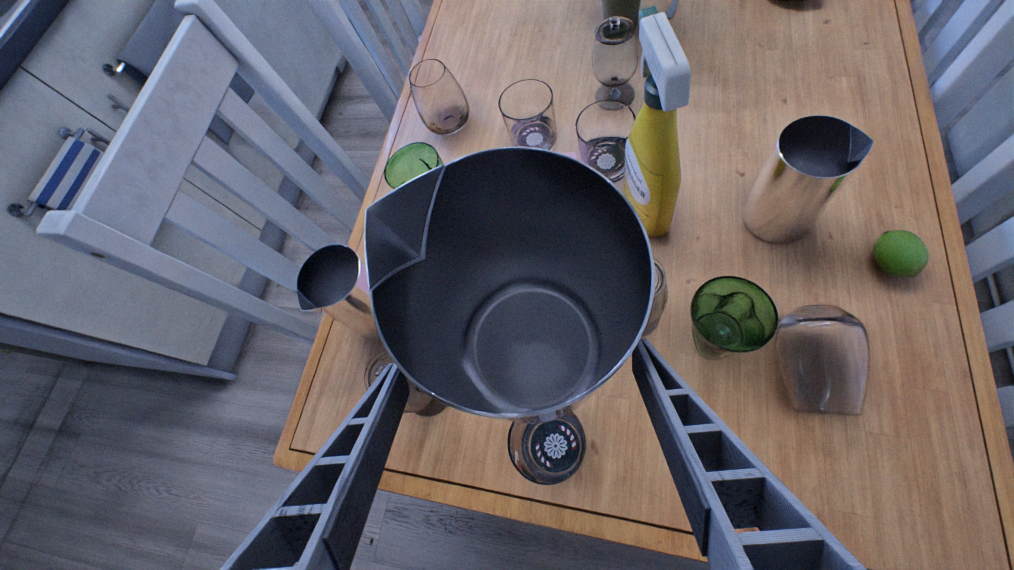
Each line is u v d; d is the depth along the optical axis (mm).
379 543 1232
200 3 641
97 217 539
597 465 521
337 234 1698
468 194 161
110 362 1583
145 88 597
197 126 658
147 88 596
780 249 581
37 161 972
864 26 695
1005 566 419
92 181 539
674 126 466
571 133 724
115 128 1115
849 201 588
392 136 805
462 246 192
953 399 479
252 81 765
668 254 608
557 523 510
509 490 529
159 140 606
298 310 1594
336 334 660
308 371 649
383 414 123
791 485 477
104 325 1116
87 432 1563
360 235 728
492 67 821
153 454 1478
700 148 665
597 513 506
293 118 842
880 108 633
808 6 732
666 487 498
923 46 1524
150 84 598
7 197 929
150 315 1223
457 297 223
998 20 537
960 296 520
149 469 1459
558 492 518
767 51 712
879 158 604
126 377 1624
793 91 673
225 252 719
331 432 601
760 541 76
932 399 483
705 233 610
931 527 440
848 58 677
